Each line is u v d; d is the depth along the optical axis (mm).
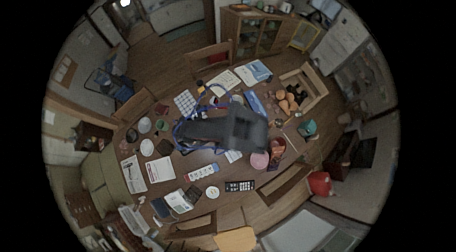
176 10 1311
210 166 603
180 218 555
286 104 631
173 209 532
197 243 1051
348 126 1295
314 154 1296
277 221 1115
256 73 734
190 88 723
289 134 658
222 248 680
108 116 1187
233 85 724
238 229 735
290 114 684
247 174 615
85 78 637
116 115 596
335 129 1365
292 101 653
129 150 642
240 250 661
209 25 1224
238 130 223
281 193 498
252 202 1198
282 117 680
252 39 1208
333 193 815
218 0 645
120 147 615
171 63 1608
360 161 582
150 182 602
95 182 1166
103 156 1294
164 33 1806
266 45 1439
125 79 1156
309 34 1319
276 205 1174
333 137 1338
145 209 557
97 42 721
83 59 473
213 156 638
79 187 855
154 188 594
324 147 1311
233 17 745
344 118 1207
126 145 628
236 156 597
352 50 510
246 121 250
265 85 712
